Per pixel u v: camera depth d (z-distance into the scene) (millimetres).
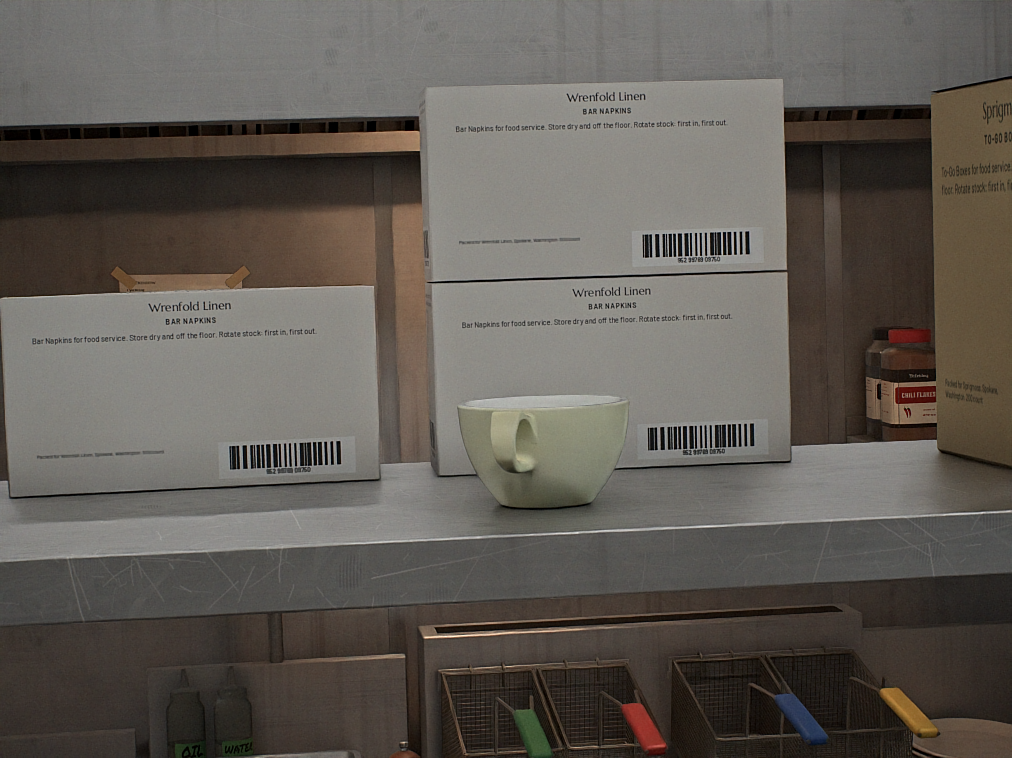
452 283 1382
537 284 1388
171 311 1351
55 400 1342
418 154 3863
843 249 3999
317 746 3775
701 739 3518
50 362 1340
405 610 3929
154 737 3736
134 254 3830
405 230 3891
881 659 3901
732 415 1406
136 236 3829
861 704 3802
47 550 1100
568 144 1384
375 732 3787
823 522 1130
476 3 2728
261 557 1092
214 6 2685
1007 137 1311
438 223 1379
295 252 3867
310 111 2708
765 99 1397
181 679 3737
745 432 1408
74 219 3813
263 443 1365
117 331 1346
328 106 2711
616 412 1199
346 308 1370
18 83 2659
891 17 2799
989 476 1298
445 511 1210
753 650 3771
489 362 1387
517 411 1161
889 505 1176
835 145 3984
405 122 3766
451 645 3700
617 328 1394
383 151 3722
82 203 3813
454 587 1106
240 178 3847
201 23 2684
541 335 1389
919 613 4059
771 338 1406
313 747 3774
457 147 1377
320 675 3768
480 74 2734
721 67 2774
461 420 1214
